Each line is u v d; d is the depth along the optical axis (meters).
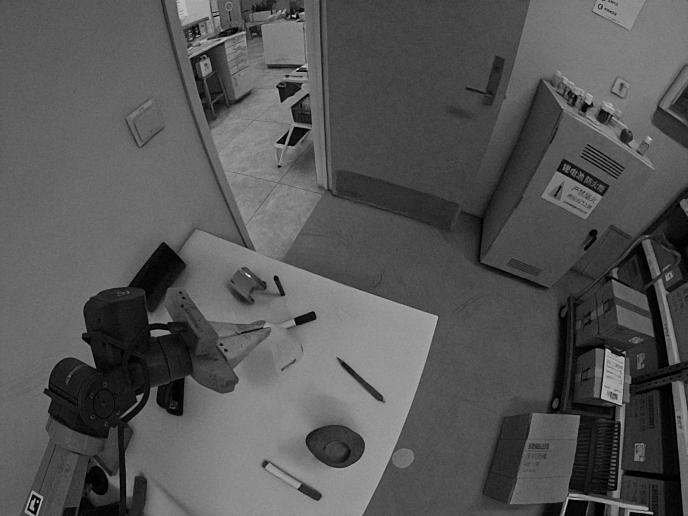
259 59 4.020
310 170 2.099
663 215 0.898
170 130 0.545
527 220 1.168
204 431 0.459
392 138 1.391
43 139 0.237
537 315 1.416
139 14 0.289
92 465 0.340
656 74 0.508
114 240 0.485
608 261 1.389
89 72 0.267
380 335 0.597
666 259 0.876
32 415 0.254
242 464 0.425
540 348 1.296
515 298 1.489
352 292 0.656
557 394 1.118
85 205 0.379
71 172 0.321
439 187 1.526
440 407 1.171
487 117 1.063
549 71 0.857
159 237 0.635
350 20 0.916
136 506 0.292
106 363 0.169
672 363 0.624
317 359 0.567
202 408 0.489
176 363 0.241
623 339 0.864
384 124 1.339
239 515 0.350
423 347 0.579
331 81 1.229
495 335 1.368
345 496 0.395
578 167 0.815
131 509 0.281
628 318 0.815
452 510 0.833
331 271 1.608
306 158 2.187
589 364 0.938
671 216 0.890
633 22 0.432
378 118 1.322
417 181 1.559
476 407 1.152
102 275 0.466
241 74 2.671
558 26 0.653
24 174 0.222
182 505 0.341
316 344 0.586
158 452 0.408
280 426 0.482
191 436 0.447
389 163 1.536
